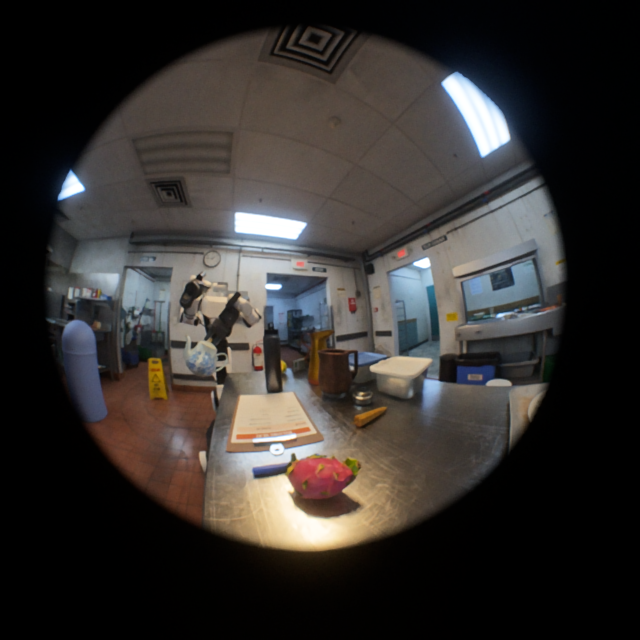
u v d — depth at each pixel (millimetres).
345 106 679
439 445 130
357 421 289
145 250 1848
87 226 858
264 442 230
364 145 1046
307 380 673
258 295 2582
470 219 1306
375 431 250
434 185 1345
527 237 527
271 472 146
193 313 717
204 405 1469
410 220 2193
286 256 2956
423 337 4359
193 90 337
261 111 704
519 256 655
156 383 1302
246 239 2708
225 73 302
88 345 463
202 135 773
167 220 1738
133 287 2688
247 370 2215
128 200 1040
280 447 223
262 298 2599
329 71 392
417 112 557
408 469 110
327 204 1964
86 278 1059
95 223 953
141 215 1408
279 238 2814
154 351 3025
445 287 1786
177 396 1485
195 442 750
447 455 96
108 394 662
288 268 2916
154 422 756
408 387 431
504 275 1536
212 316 967
